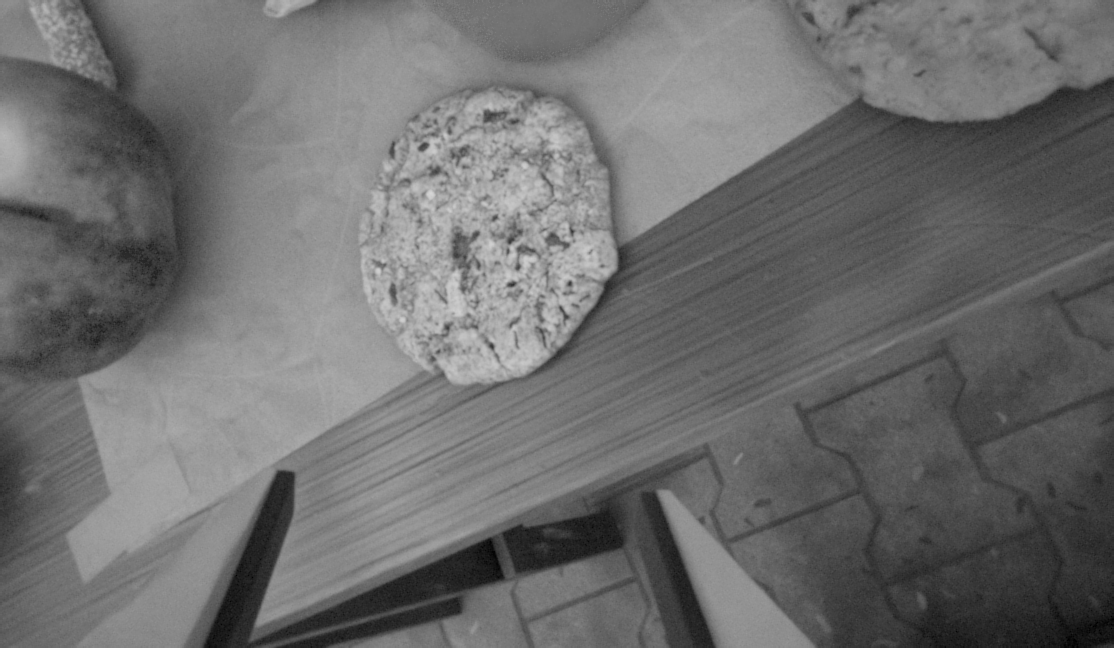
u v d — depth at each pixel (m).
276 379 0.285
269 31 0.305
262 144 0.300
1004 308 0.213
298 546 0.274
